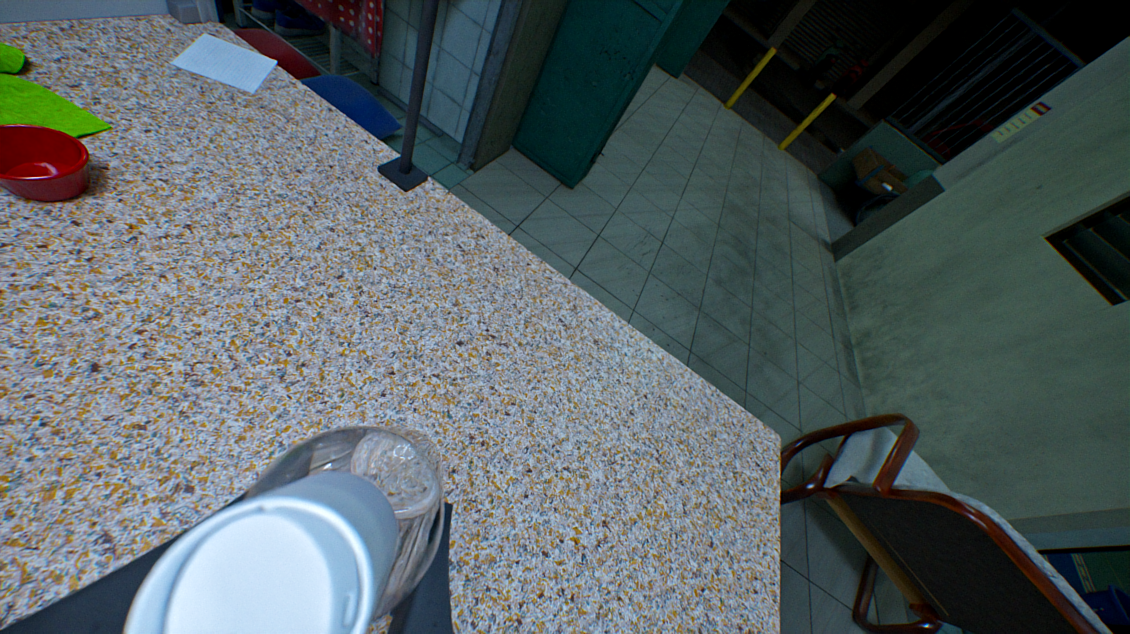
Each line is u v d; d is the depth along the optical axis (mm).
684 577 480
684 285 2462
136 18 591
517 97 2028
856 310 3223
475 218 674
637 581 453
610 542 464
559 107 2200
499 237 674
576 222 2327
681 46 4871
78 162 424
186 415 358
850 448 1654
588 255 2199
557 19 1856
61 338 349
